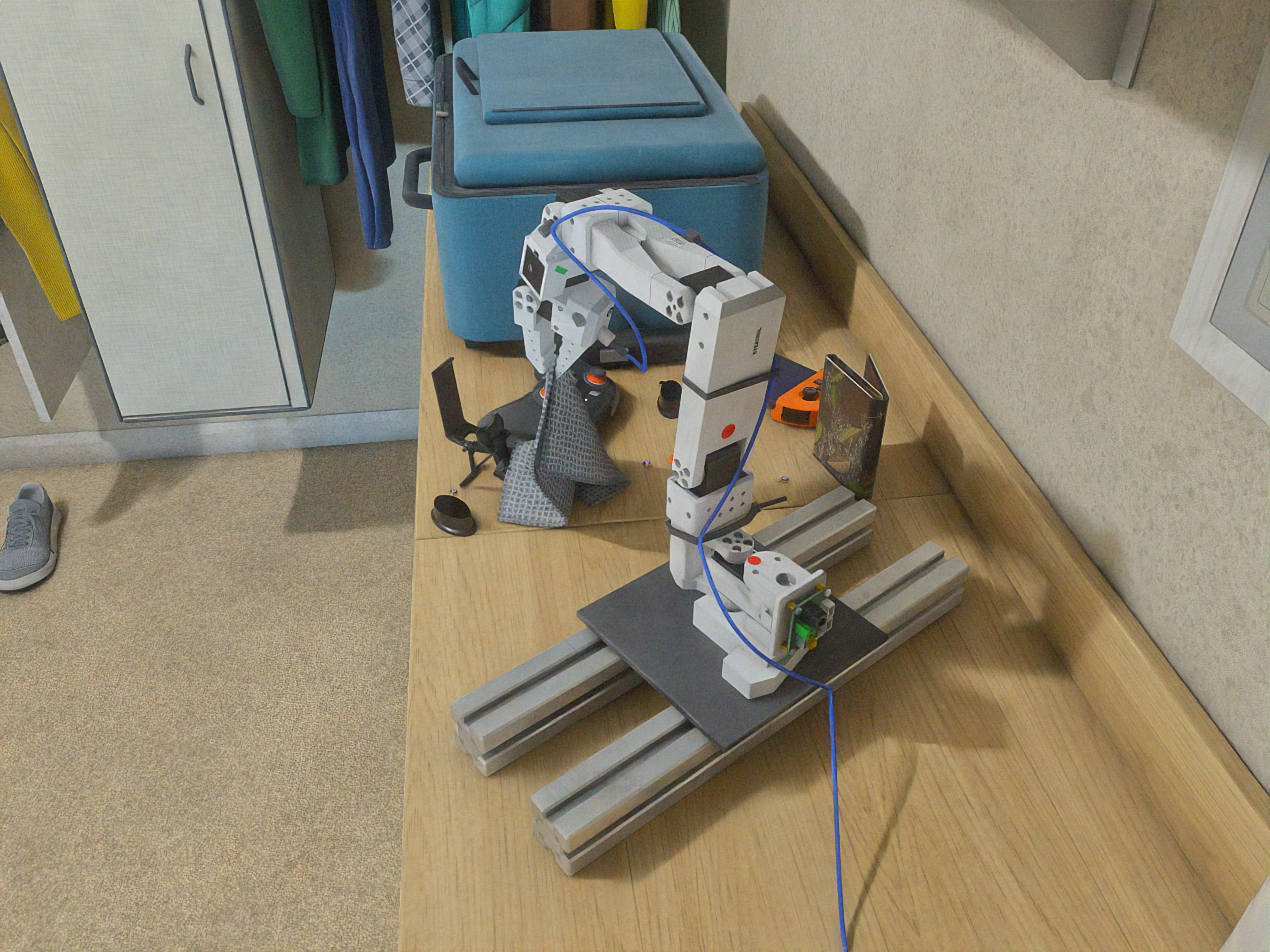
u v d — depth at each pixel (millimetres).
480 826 666
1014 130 824
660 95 1148
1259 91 532
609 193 700
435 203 1048
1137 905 626
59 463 2487
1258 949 465
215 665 1982
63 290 1895
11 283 1914
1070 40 667
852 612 759
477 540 892
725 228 1080
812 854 652
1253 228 555
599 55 1275
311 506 2374
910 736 727
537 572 860
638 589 777
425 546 885
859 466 922
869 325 1132
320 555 2238
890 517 922
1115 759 713
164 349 1754
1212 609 634
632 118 1124
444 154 1116
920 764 708
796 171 1379
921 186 1009
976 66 878
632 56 1273
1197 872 642
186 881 1620
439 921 614
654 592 774
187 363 1777
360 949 1535
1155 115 650
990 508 880
